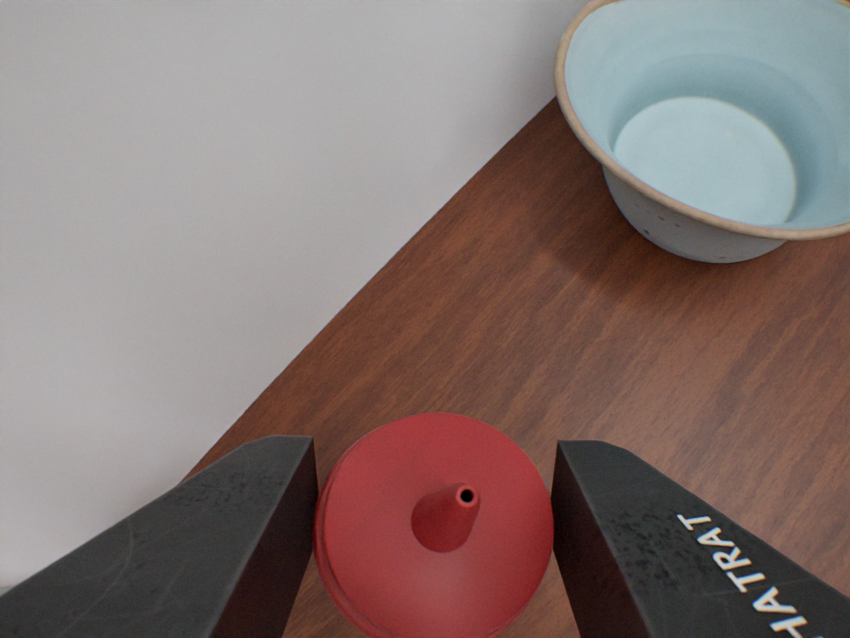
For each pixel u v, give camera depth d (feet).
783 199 1.024
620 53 1.032
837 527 0.816
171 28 0.556
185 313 0.918
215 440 1.279
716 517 0.236
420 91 0.984
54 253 0.632
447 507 0.203
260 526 0.235
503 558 0.276
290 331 1.216
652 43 1.046
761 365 0.982
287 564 0.268
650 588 0.189
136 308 0.818
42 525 0.942
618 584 0.203
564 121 1.340
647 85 1.143
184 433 1.156
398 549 0.275
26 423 0.761
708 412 0.985
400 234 1.290
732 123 1.132
